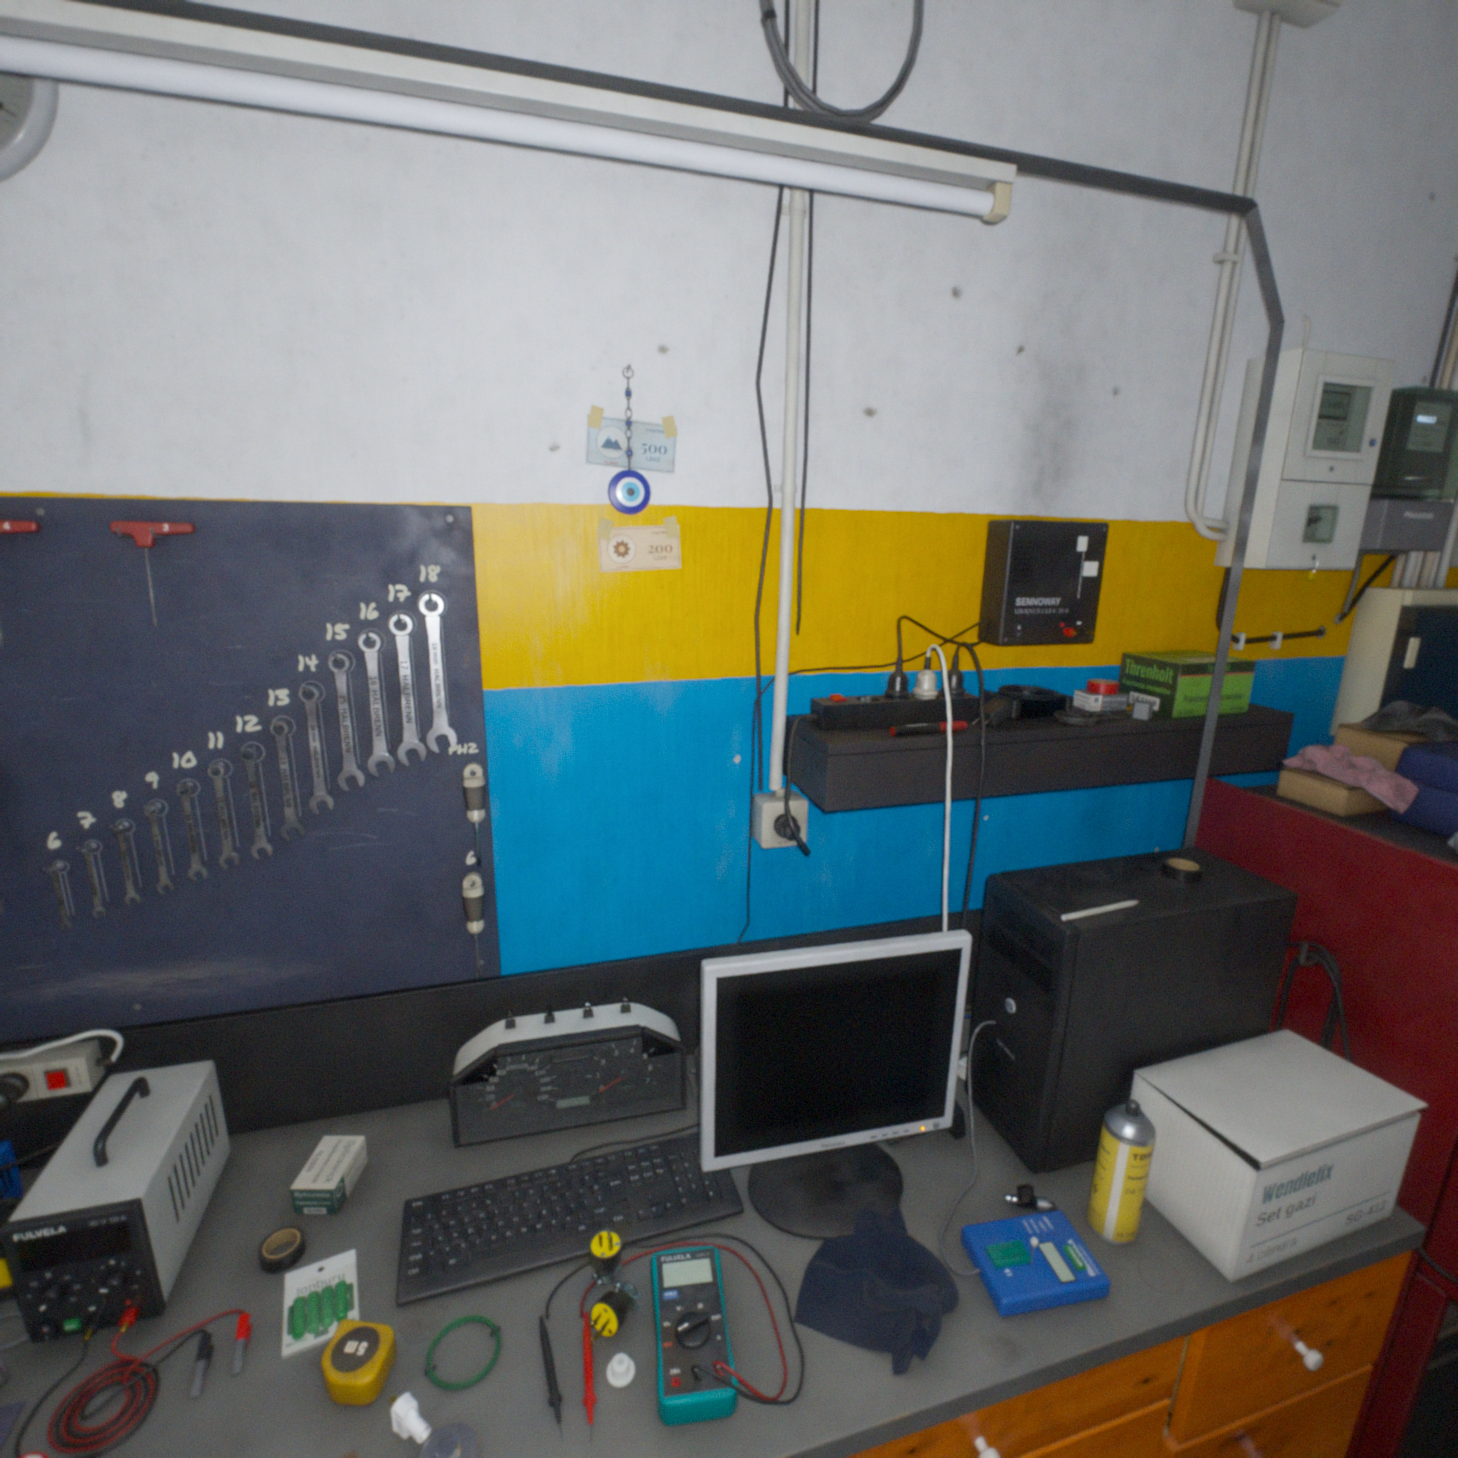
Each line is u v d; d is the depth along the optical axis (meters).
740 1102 1.008
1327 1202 0.988
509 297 1.021
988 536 1.303
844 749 1.117
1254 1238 0.950
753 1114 1.018
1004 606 1.277
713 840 1.303
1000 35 1.121
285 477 0.996
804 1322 0.903
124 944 1.058
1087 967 1.037
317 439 0.996
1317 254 1.371
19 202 0.855
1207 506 1.434
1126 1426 0.948
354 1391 0.797
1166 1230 1.033
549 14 0.957
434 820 1.141
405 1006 1.193
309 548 1.008
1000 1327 0.902
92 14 0.670
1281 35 1.249
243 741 1.041
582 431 1.087
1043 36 1.139
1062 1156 1.116
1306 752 1.341
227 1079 1.140
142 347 0.920
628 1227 1.008
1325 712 1.658
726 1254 0.989
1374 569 1.598
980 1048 1.220
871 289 1.156
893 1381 0.841
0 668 0.941
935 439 1.244
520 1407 0.809
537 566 1.114
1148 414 1.349
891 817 1.396
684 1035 1.354
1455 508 1.606
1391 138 1.358
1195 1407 0.985
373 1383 0.804
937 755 1.167
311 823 1.092
